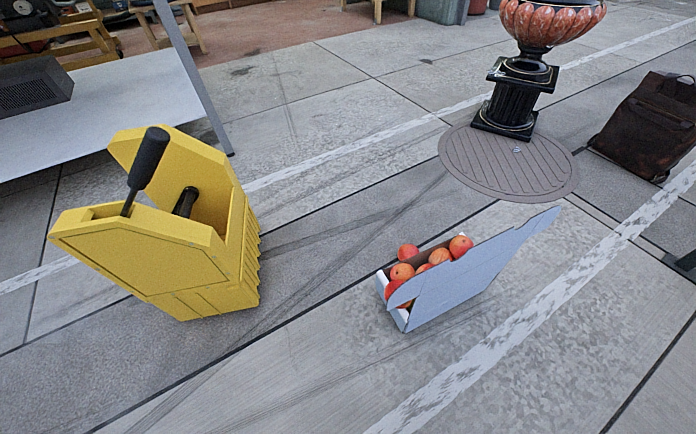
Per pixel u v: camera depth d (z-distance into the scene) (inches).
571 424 24.82
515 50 88.04
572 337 29.93
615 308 31.84
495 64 52.98
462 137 55.58
